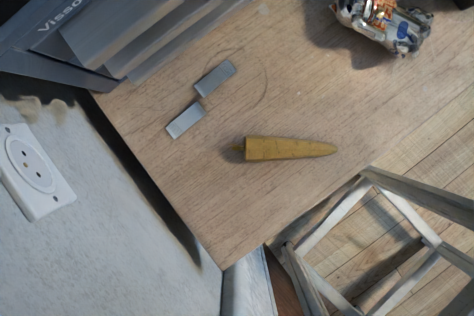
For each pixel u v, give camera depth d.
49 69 0.336
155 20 0.298
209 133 0.544
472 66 0.533
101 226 0.399
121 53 0.354
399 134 0.542
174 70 0.538
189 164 0.548
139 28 0.290
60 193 0.344
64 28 0.281
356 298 1.469
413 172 1.429
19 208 0.290
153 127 0.544
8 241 0.255
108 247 0.383
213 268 0.663
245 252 0.557
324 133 0.543
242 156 0.546
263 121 0.542
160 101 0.541
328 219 1.304
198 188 0.550
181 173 0.549
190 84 0.539
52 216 0.327
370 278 1.463
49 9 0.250
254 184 0.549
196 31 0.423
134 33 0.293
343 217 1.444
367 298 1.469
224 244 0.556
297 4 0.529
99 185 0.461
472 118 1.412
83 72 0.402
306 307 0.943
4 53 0.258
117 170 0.551
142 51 0.354
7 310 0.214
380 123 0.541
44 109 0.451
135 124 0.544
